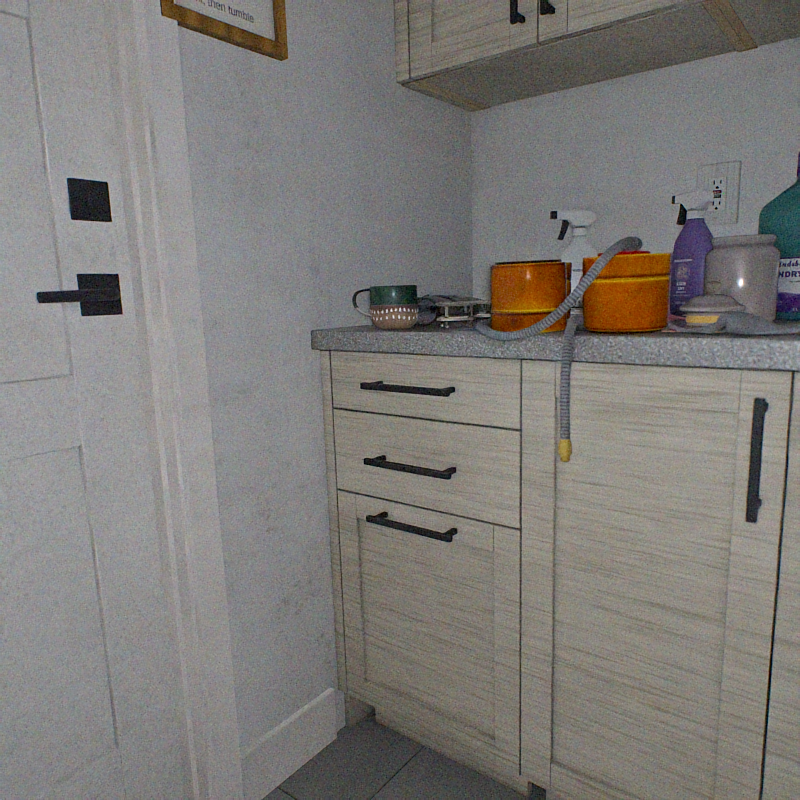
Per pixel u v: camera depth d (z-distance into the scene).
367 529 1.296
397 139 1.430
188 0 0.987
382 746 1.386
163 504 1.077
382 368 1.194
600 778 1.060
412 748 1.377
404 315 1.190
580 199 1.519
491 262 1.689
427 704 1.273
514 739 1.145
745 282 1.048
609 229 1.490
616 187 1.465
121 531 1.054
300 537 1.293
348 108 1.299
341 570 1.356
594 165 1.487
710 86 1.319
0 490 0.912
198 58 1.021
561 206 1.550
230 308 1.110
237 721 1.201
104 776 1.066
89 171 0.964
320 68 1.229
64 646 1.004
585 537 1.007
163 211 0.978
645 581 0.959
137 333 1.041
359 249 1.361
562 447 0.913
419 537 1.216
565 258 1.375
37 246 0.924
